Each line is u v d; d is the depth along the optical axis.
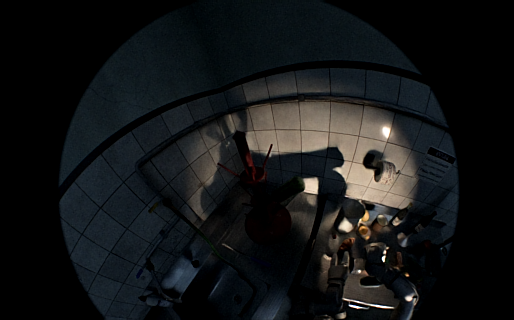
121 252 0.283
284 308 0.879
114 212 0.267
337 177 0.626
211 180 0.714
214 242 0.720
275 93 0.465
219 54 0.381
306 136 0.560
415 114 0.161
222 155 0.743
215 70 0.468
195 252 0.665
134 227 0.348
